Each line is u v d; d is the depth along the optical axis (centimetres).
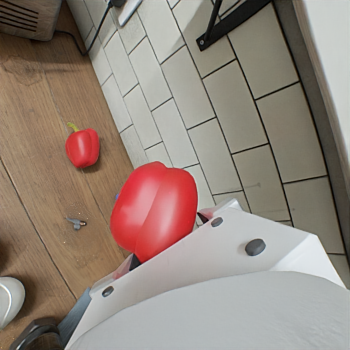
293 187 30.4
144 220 13.4
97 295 8.3
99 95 52.3
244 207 37.8
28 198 35.2
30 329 29.3
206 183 41.6
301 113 26.0
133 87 45.0
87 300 38.6
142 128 47.7
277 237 5.0
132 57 41.6
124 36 40.8
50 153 40.1
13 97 36.4
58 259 36.7
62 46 46.3
